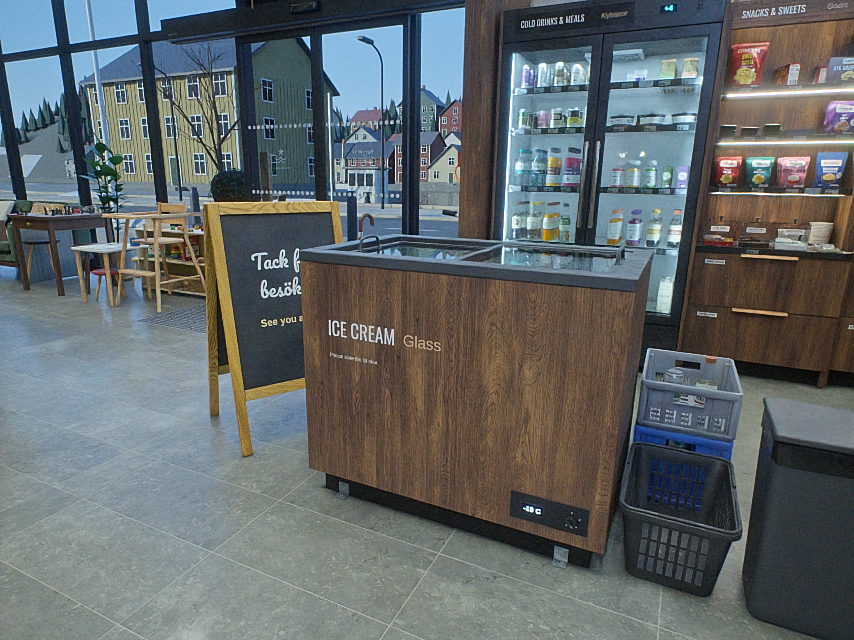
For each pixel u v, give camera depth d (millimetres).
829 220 3103
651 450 1796
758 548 1351
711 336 3115
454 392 1573
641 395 1823
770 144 3125
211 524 1733
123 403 2645
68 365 3161
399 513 1803
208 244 2169
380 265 1583
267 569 1538
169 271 5385
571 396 1420
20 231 5369
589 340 1365
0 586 1461
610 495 1434
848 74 2723
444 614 1387
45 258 5608
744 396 2833
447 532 1709
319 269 1688
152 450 2196
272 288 2216
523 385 1473
